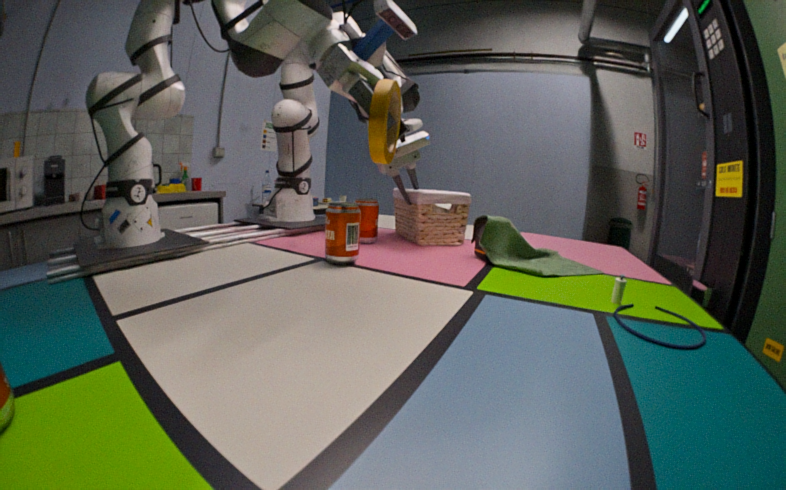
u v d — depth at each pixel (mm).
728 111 330
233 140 2353
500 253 632
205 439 138
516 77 4006
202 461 121
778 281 223
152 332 243
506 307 396
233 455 133
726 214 386
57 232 830
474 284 492
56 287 274
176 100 507
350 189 5659
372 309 371
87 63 983
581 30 3470
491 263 644
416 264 601
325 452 150
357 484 129
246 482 117
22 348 125
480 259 676
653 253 841
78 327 205
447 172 4791
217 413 164
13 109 562
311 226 868
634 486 102
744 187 311
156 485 92
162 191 1449
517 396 209
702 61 386
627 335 299
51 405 97
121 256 400
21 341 132
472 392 217
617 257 810
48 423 82
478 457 151
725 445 95
